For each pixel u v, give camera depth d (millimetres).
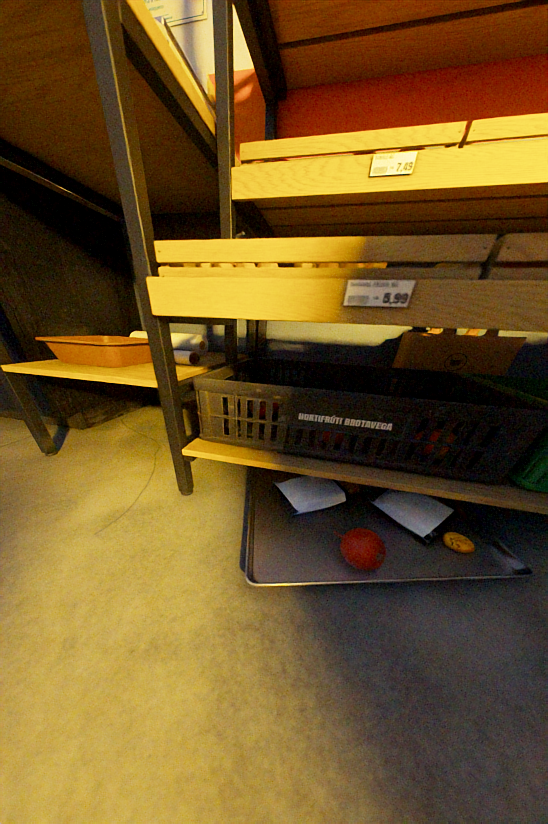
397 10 421
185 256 297
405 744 227
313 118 590
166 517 476
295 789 202
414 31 449
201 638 296
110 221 769
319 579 372
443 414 352
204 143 420
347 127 585
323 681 265
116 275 825
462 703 254
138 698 247
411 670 277
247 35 441
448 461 394
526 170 367
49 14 270
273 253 275
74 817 187
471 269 245
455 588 369
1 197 528
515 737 234
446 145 412
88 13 240
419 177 395
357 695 256
